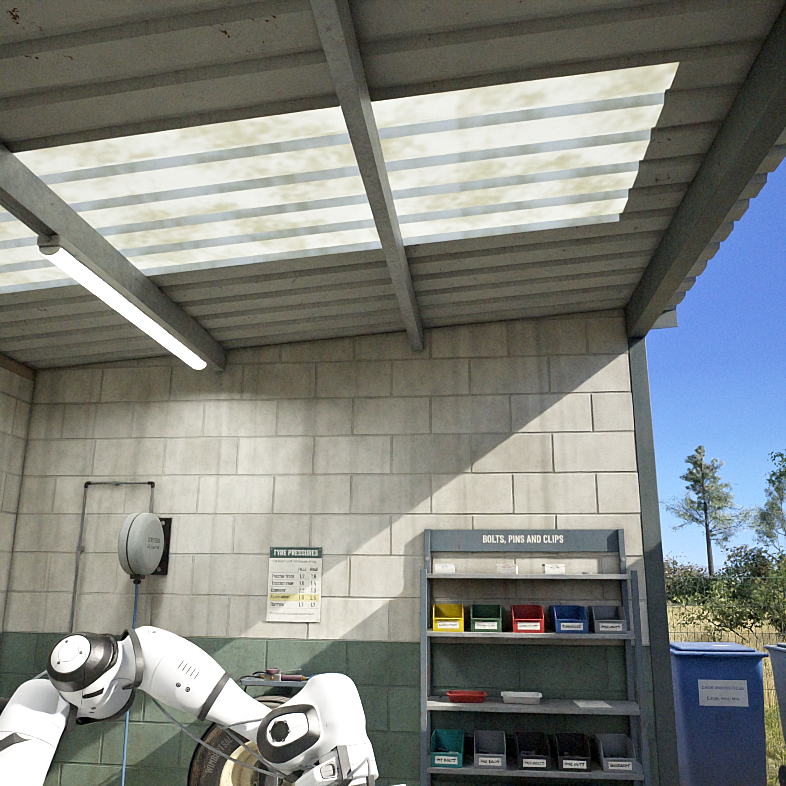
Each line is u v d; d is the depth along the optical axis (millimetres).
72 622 4026
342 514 4039
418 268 3448
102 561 4132
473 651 3771
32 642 4062
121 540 3711
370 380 4212
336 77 1923
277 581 3978
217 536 4089
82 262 2753
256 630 3932
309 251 3242
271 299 3690
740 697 4565
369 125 2193
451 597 3854
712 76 2221
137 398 4360
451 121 2401
